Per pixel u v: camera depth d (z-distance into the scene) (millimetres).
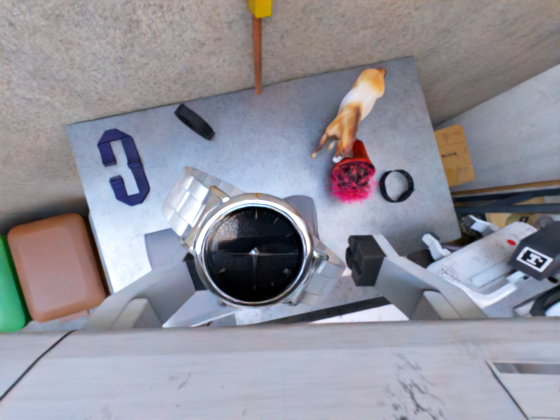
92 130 382
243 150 415
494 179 1158
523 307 263
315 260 72
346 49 391
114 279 382
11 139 380
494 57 602
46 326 1171
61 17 218
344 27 337
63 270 698
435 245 329
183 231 71
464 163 1168
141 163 391
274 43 330
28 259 686
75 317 716
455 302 59
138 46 273
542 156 946
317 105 435
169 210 77
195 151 404
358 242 86
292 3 273
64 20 222
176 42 282
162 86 354
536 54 666
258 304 69
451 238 468
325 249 124
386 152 452
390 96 456
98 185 381
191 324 395
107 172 384
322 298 86
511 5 398
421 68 546
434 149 467
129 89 341
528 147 984
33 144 412
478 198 1240
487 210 941
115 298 60
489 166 1165
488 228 340
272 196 67
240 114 416
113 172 385
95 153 382
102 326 53
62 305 696
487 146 1147
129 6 226
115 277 382
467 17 397
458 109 1106
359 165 362
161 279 68
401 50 443
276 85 426
